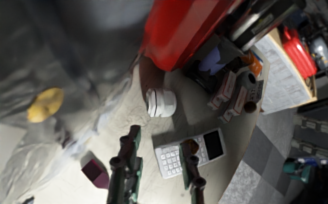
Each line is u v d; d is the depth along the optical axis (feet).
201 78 1.205
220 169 1.189
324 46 2.188
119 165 0.386
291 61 2.740
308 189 5.854
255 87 1.317
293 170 4.494
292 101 3.548
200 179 0.442
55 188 0.823
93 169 0.914
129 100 1.133
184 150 0.593
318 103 5.654
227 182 1.177
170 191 1.045
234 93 1.286
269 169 4.988
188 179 0.451
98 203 0.889
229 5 0.516
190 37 0.679
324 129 0.460
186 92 1.271
